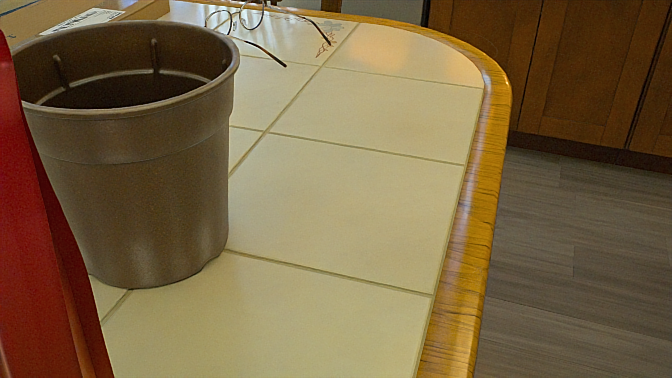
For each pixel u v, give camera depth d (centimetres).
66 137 36.3
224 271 47.1
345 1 202.9
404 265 48.2
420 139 65.6
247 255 49.1
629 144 196.6
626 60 183.1
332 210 54.2
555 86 195.1
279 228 51.8
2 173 18.1
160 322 42.5
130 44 48.3
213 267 47.5
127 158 37.4
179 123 37.7
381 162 61.4
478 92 76.2
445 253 49.8
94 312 26.8
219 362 39.7
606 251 171.0
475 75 80.8
